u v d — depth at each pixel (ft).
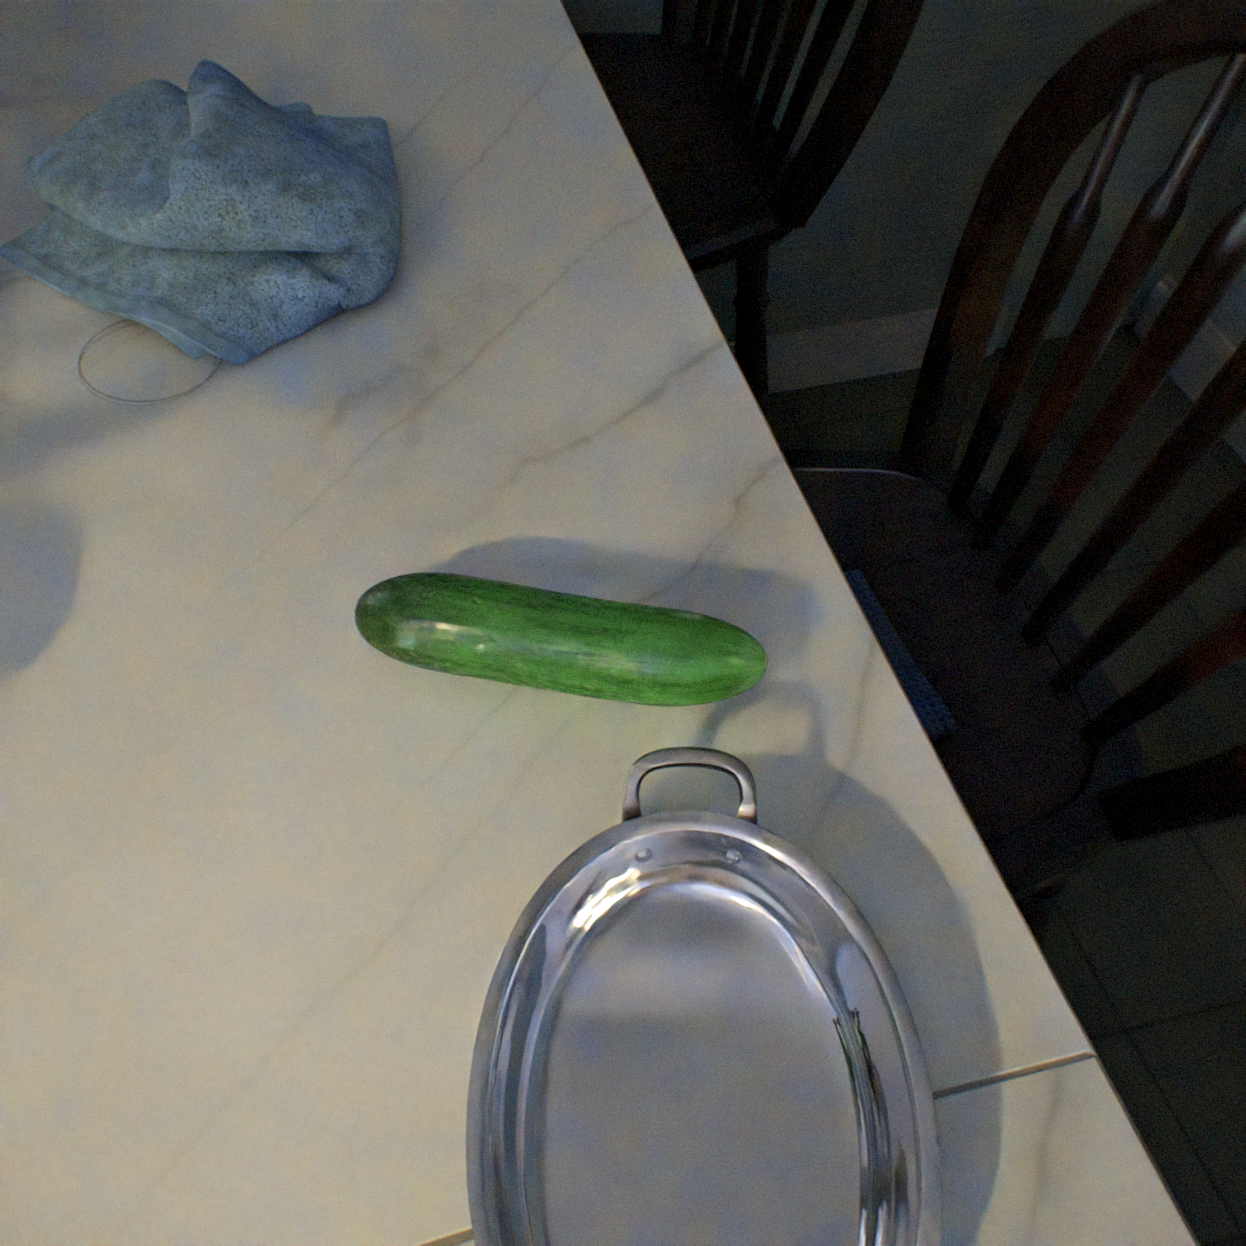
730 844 1.330
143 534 1.689
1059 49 5.346
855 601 1.663
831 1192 1.193
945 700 2.681
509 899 1.370
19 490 1.730
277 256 1.926
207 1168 1.194
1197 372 6.410
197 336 1.863
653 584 1.669
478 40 2.561
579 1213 1.172
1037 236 6.151
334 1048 1.264
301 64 2.469
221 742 1.486
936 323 3.000
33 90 2.354
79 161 2.040
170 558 1.665
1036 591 2.897
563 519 1.739
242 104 2.011
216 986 1.301
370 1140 1.212
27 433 1.800
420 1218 1.171
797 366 6.328
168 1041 1.265
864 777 1.488
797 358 6.282
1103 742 2.637
